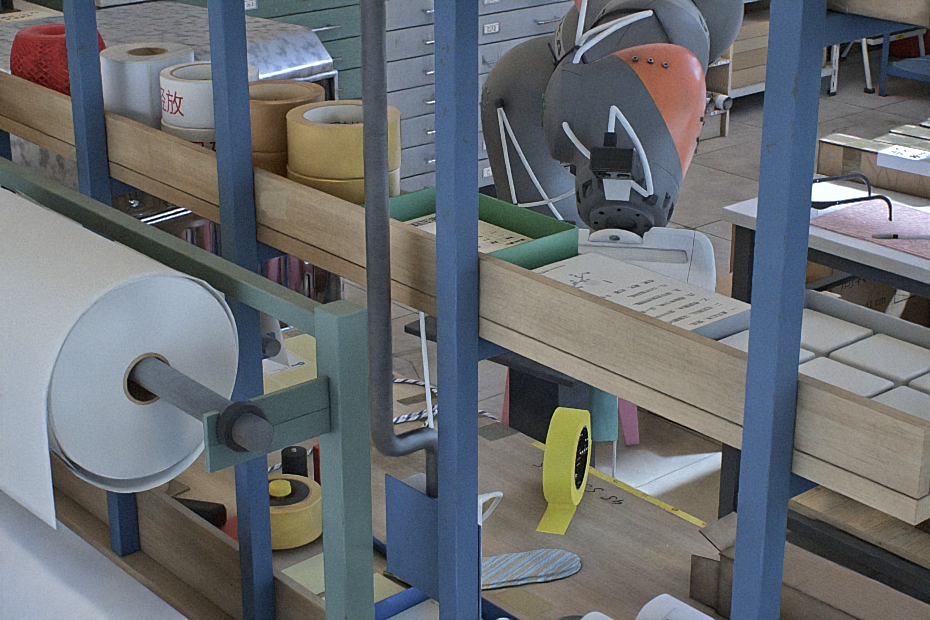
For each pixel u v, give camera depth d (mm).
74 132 1746
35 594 1509
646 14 1766
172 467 1381
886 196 3357
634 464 3925
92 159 1743
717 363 1141
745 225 3252
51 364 1262
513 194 2410
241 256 1557
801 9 983
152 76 1758
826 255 3150
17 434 1313
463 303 1316
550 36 2405
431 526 1456
